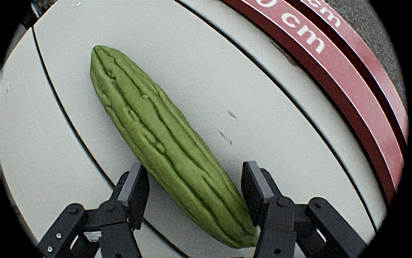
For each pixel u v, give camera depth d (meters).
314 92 0.143
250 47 0.148
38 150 0.126
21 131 0.128
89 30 0.148
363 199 0.128
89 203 0.122
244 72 0.143
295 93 0.142
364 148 0.136
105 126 0.133
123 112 0.097
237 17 0.153
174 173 0.094
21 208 0.113
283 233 0.053
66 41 0.146
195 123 0.136
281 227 0.061
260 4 0.139
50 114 0.133
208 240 0.121
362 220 0.122
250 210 0.096
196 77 0.141
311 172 0.132
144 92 0.103
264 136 0.135
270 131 0.136
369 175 0.131
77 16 0.152
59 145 0.129
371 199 0.127
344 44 0.136
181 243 0.120
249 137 0.135
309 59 0.132
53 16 0.154
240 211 0.096
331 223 0.055
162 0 0.155
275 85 0.143
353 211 0.125
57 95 0.137
